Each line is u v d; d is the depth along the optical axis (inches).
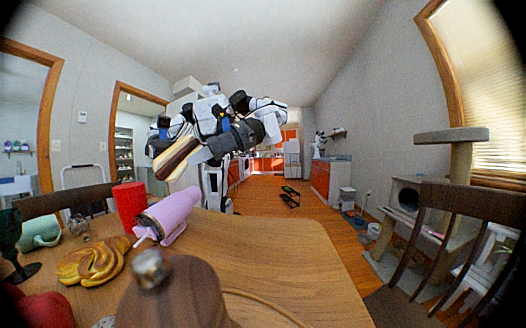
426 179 10.79
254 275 5.51
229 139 9.13
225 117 10.02
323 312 2.49
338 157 71.10
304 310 2.85
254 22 28.10
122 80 27.38
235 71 58.52
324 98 84.05
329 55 41.86
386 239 16.02
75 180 13.47
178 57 39.47
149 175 79.18
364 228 32.36
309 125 120.07
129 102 61.19
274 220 12.71
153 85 44.87
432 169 11.66
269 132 11.51
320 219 47.95
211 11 21.31
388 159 28.57
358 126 46.53
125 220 6.98
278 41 37.92
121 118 67.73
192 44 34.33
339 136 68.65
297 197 81.12
